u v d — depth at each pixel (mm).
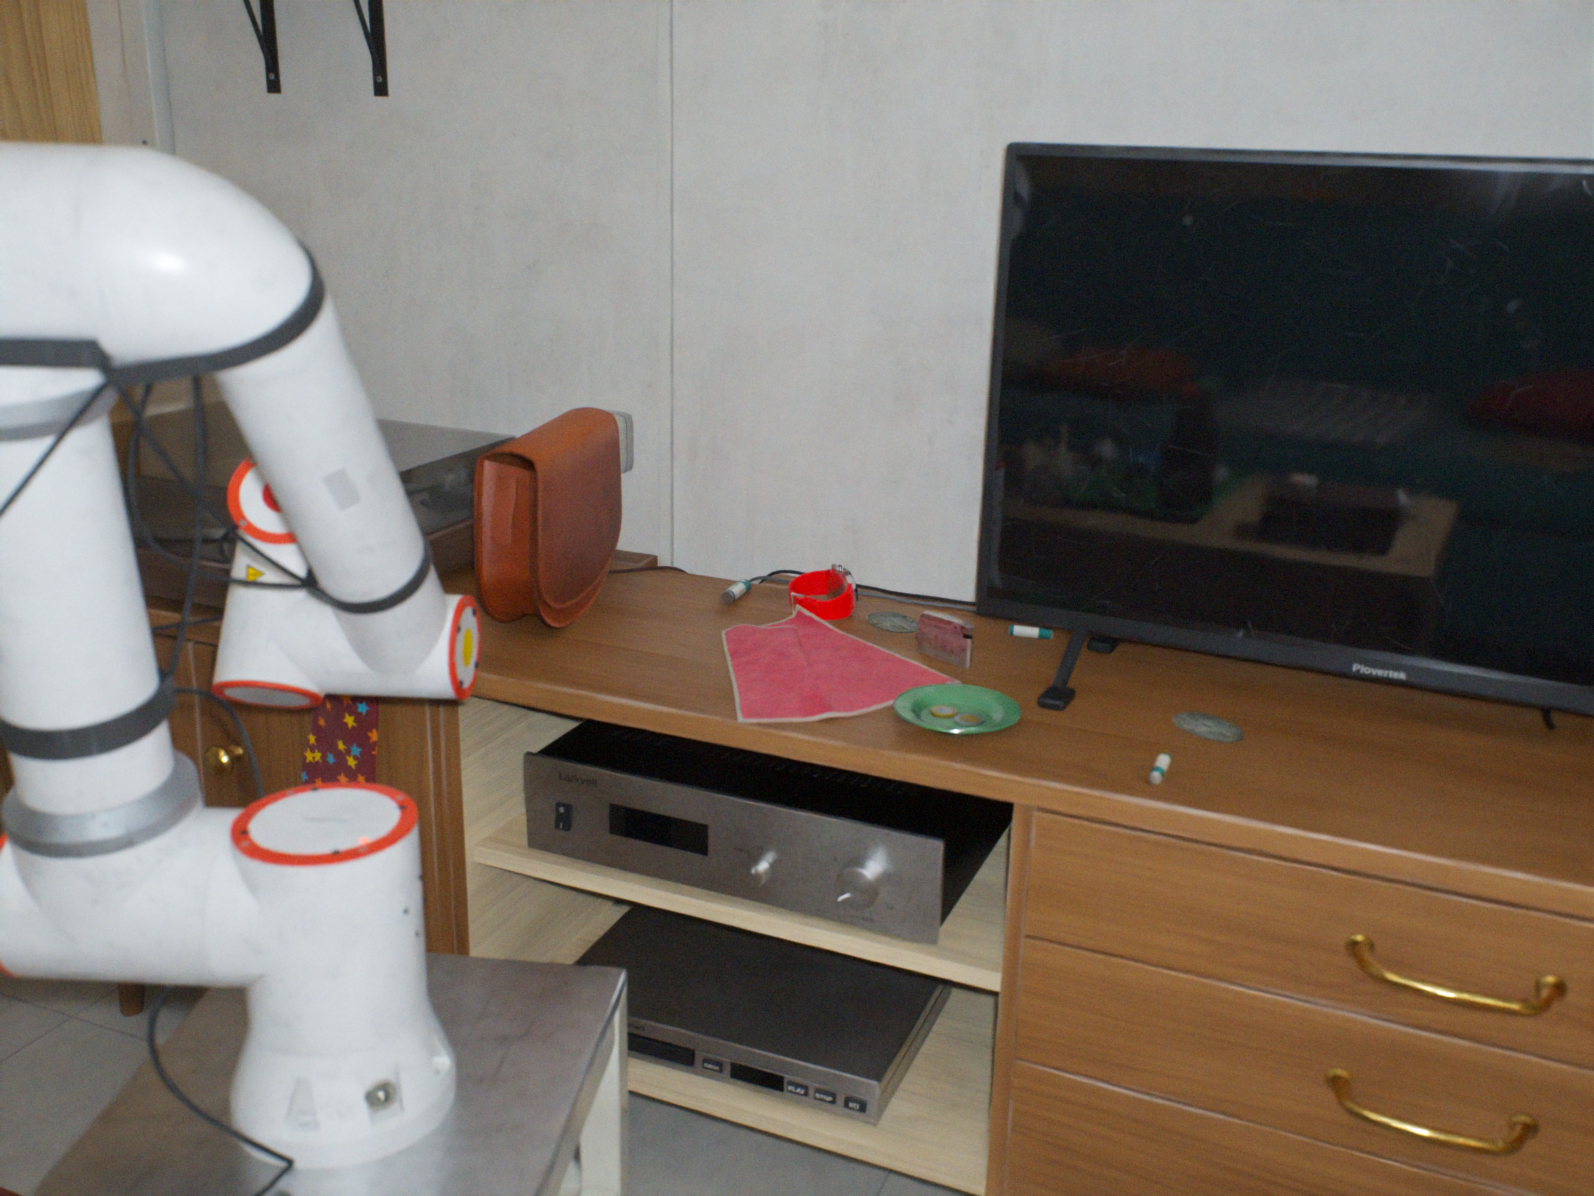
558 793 1421
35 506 834
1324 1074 1156
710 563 1735
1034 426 1350
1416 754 1252
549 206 1689
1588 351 1148
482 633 1477
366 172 1773
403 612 1043
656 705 1310
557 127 1658
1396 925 1101
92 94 1889
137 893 941
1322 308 1220
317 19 1741
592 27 1609
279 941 938
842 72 1515
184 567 953
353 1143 969
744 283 1621
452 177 1728
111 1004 1830
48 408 808
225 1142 992
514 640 1460
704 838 1368
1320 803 1155
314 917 932
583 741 1460
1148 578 1344
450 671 1100
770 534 1693
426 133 1726
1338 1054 1147
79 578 862
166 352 793
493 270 1741
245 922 937
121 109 1890
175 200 767
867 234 1552
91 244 752
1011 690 1367
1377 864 1093
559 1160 1016
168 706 950
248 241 786
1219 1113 1204
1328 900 1116
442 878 1475
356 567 985
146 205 760
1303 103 1357
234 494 1124
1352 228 1195
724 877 1371
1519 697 1238
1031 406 1347
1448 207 1162
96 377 828
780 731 1264
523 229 1710
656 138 1615
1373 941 1111
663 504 1726
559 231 1693
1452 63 1303
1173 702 1349
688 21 1565
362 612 1026
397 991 979
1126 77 1410
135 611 905
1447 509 1221
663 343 1669
